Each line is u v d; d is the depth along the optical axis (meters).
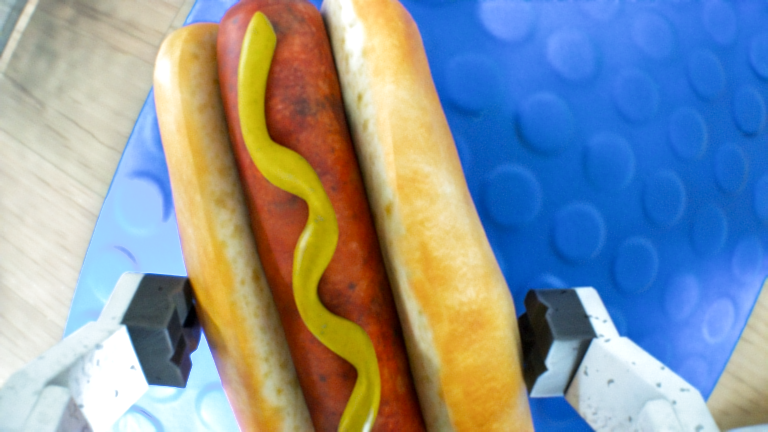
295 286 0.080
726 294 0.133
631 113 0.126
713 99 0.127
